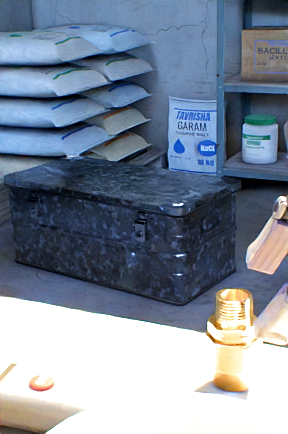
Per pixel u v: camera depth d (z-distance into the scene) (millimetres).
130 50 4157
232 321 405
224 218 2633
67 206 2669
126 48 3680
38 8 4320
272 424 213
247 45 3508
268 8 3766
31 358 462
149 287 2549
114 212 2546
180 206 2390
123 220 2532
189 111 3913
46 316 518
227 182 2642
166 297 2517
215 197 2534
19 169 3470
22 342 482
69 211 2670
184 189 2582
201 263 2552
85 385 387
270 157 3711
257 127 3663
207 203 2488
